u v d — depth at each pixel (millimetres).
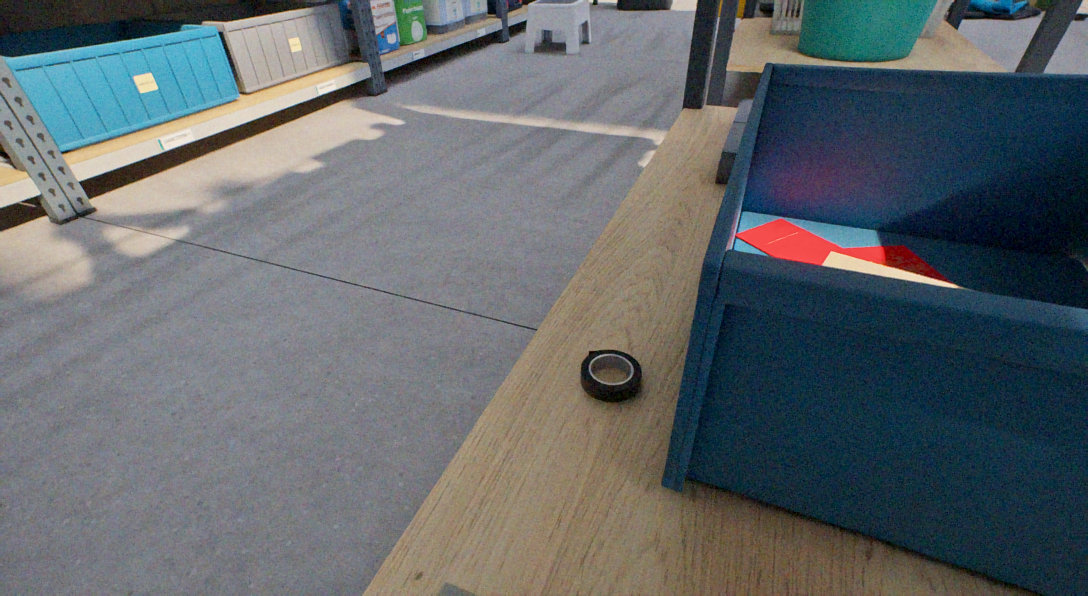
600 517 390
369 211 1276
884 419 309
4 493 659
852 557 361
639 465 426
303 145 1685
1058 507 296
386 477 657
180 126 1465
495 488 412
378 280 1025
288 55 1818
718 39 1561
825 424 327
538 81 2284
